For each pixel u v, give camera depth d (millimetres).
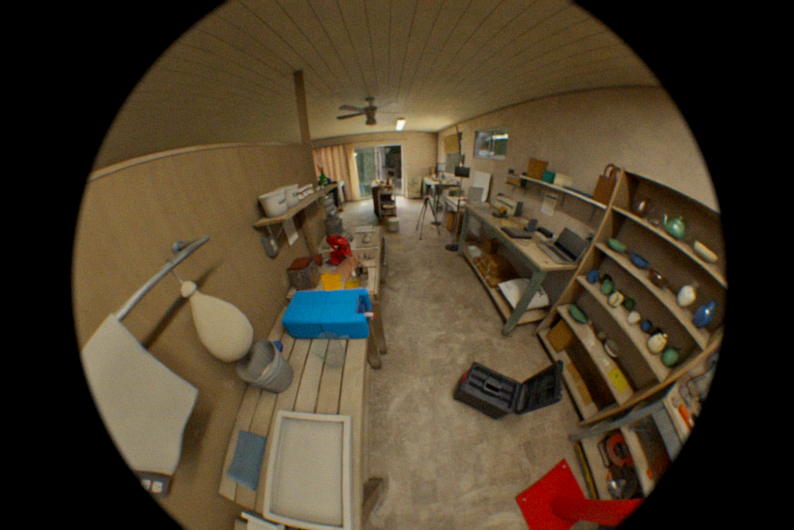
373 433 1022
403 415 1130
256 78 689
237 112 1111
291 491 289
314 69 856
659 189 363
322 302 824
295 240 1189
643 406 397
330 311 776
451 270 2573
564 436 776
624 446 361
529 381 913
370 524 513
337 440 453
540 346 1476
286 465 356
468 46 617
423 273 2530
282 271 1022
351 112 2406
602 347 864
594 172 878
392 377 1383
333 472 366
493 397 1006
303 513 239
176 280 329
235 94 764
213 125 1100
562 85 700
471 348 1563
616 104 408
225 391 458
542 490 521
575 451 649
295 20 284
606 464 410
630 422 348
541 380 816
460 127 3318
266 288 851
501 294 1919
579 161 992
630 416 364
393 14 369
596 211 965
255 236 758
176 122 586
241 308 647
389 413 1144
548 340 1391
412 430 1038
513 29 335
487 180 2691
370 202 6009
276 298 941
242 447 364
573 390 962
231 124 1337
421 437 994
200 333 312
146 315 212
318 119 2466
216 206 486
